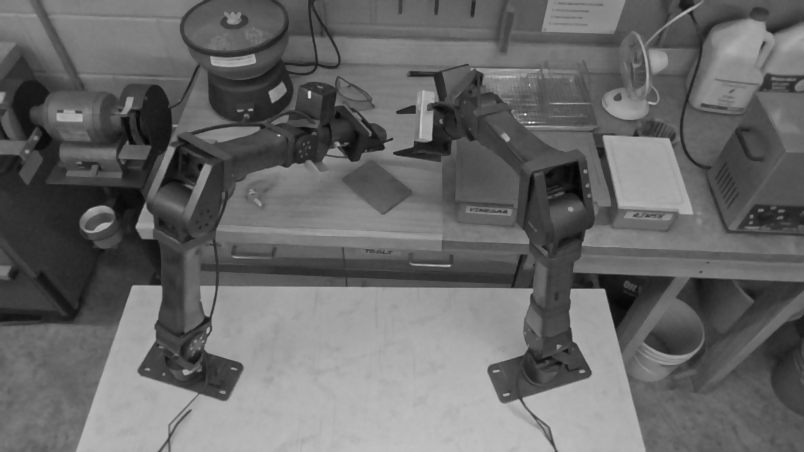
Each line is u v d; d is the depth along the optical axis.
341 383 1.080
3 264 1.772
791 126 1.147
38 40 1.700
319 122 1.047
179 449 1.002
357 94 1.610
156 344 1.114
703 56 1.536
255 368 1.097
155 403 1.053
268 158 0.973
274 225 1.319
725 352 1.837
